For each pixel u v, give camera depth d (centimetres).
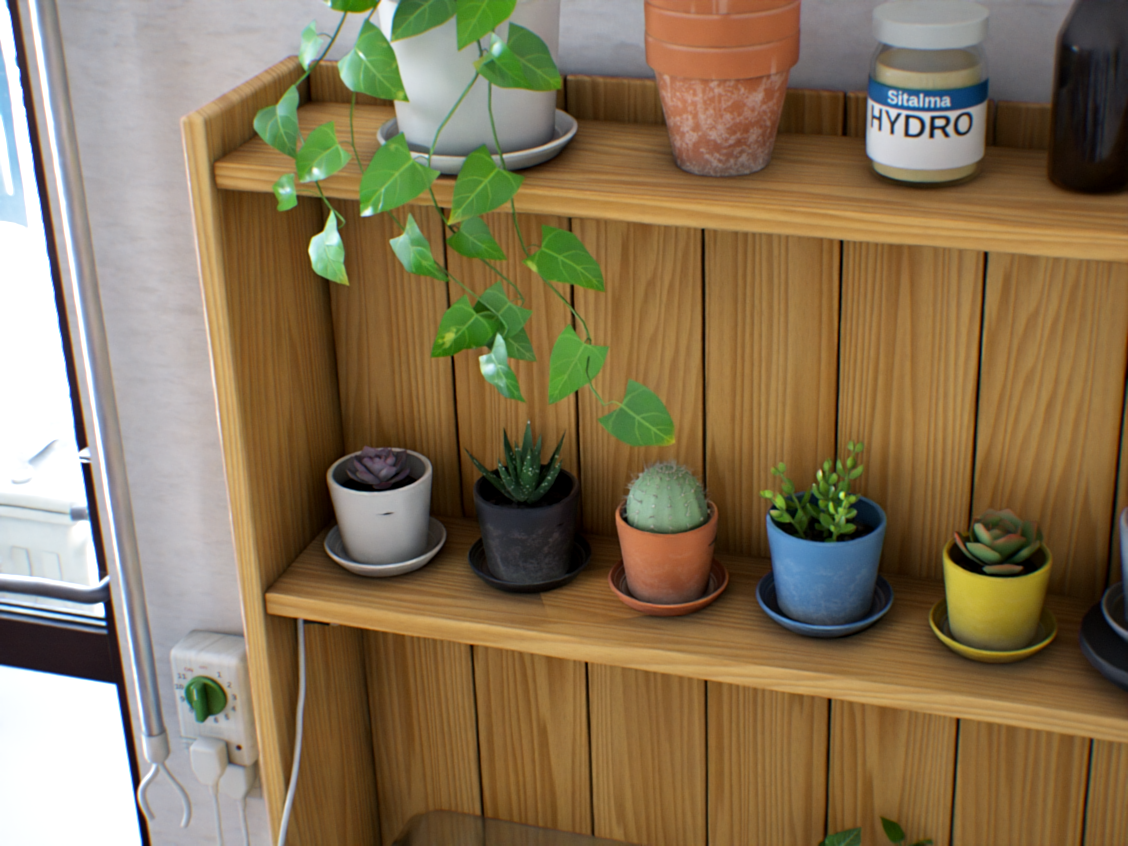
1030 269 127.4
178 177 147.4
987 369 131.3
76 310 155.6
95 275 150.0
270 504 139.7
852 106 126.5
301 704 146.4
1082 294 127.0
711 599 135.2
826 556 129.3
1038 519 134.7
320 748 152.6
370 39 115.2
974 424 133.4
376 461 140.8
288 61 136.8
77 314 155.8
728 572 140.8
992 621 127.7
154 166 147.6
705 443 141.2
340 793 157.3
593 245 136.5
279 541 141.7
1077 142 122.9
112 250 152.1
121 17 143.1
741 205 116.2
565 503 136.8
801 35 127.8
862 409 135.4
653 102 130.6
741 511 141.8
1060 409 130.8
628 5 130.6
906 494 137.1
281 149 121.4
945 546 130.0
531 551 137.5
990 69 124.9
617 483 144.1
